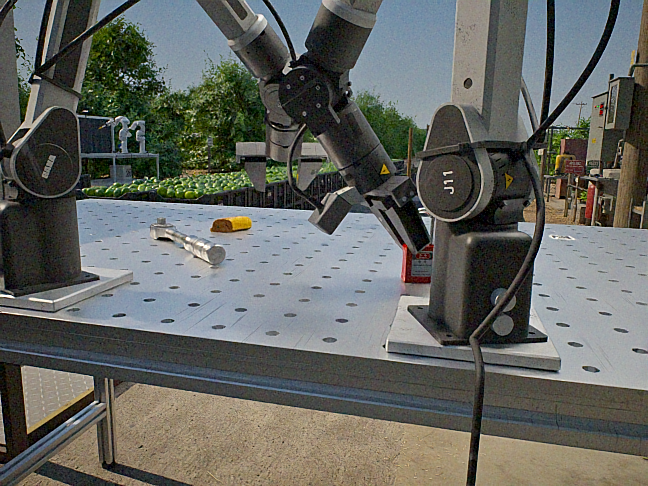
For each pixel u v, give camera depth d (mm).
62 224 529
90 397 1914
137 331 447
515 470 1582
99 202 1362
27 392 1899
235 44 644
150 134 11951
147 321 466
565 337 451
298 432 1769
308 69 525
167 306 511
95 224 1001
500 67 393
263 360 423
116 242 827
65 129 504
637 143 4637
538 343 404
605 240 959
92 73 13135
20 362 500
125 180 10023
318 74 524
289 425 1812
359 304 533
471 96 400
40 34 491
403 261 630
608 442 376
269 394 438
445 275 425
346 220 1137
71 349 493
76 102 527
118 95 13022
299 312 502
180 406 1926
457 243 405
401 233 599
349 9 494
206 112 16211
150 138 11992
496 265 390
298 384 440
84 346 477
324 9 506
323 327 462
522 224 1142
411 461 1619
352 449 1675
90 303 513
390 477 1539
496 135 404
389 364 396
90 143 9935
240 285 593
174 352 443
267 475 1534
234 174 6446
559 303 552
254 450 1659
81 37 489
